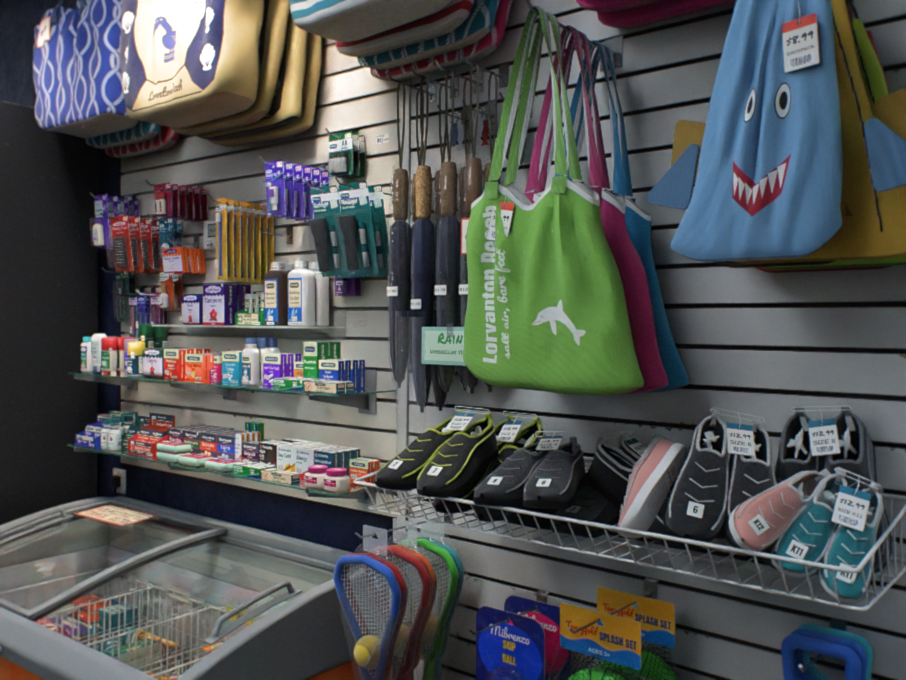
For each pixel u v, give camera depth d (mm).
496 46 1834
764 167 1211
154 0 2160
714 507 1277
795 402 1476
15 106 2699
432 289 1866
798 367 1472
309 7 1778
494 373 1509
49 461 2799
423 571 1774
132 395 2823
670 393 1621
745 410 1531
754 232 1229
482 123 1842
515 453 1561
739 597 1555
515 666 1708
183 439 2425
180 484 2686
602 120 1723
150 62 2174
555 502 1401
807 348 1475
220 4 1978
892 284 1381
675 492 1305
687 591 1603
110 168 2932
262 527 2430
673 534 1263
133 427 2622
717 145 1257
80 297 2867
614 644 1476
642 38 1653
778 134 1202
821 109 1169
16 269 2707
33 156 2743
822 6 1173
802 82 1179
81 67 2444
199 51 2024
